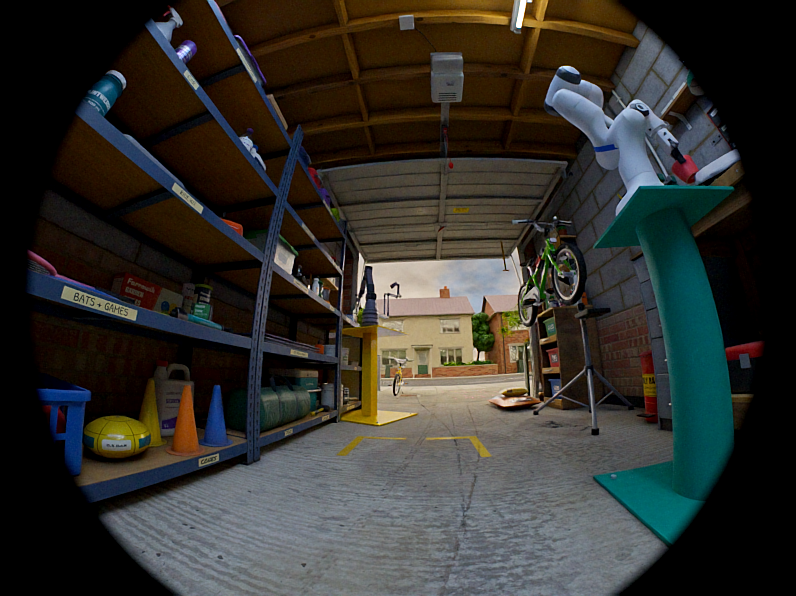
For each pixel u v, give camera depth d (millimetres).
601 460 738
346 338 2939
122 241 719
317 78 1595
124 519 317
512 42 1277
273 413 1096
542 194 2423
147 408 622
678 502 337
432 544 436
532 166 2056
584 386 1906
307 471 860
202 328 712
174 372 961
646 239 559
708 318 399
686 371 422
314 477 809
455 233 3296
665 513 323
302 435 1416
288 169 1270
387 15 1141
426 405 3013
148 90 542
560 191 2166
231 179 1060
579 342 2020
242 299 1533
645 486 457
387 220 3017
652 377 1056
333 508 596
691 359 415
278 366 1921
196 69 759
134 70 461
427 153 2260
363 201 2643
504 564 341
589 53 1214
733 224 603
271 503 577
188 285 982
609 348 1837
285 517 517
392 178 2317
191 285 993
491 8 1073
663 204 485
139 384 767
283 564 341
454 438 1397
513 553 369
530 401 2175
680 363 442
